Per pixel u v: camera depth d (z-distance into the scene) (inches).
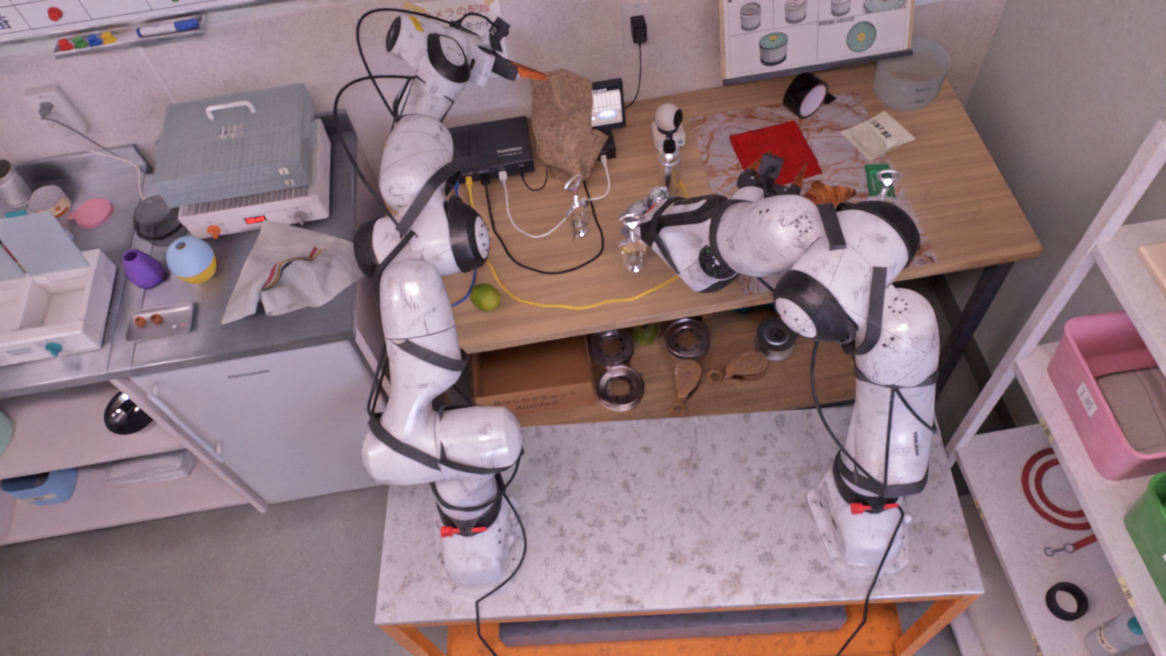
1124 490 54.14
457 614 60.63
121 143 77.70
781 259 45.49
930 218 72.07
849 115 79.30
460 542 59.64
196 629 89.14
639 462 65.97
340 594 90.03
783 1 72.03
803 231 44.49
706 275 55.41
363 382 76.06
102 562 93.96
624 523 63.39
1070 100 72.59
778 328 93.75
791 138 78.00
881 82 81.43
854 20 73.65
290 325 68.01
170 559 93.57
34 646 89.42
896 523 58.63
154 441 81.58
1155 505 48.85
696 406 92.03
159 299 70.45
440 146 53.74
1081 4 69.04
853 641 78.16
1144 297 46.36
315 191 72.57
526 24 73.72
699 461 65.65
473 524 58.62
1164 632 49.40
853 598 59.24
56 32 66.81
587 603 60.38
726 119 80.21
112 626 89.97
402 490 66.16
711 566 61.16
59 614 91.11
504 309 70.20
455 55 60.80
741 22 72.63
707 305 68.93
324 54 73.12
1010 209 71.97
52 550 95.17
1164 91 61.51
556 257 72.76
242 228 72.85
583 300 70.10
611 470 65.78
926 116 78.57
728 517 63.05
